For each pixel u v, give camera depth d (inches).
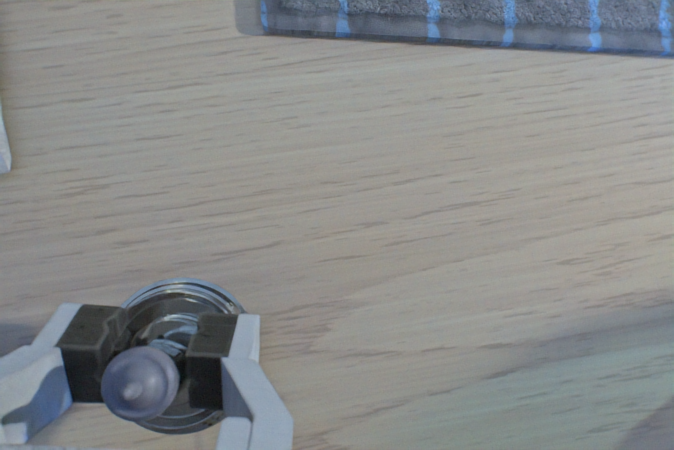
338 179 7.51
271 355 7.17
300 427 7.12
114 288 7.06
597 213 7.84
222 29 7.56
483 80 7.87
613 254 7.80
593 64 8.07
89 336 4.75
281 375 7.16
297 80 7.59
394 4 7.68
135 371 4.34
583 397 7.54
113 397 4.37
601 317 7.68
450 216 7.61
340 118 7.60
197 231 7.24
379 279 7.42
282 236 7.35
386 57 7.76
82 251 7.07
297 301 7.28
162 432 6.00
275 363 7.17
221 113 7.43
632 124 8.04
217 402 4.98
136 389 4.18
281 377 7.16
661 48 8.03
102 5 7.42
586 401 7.54
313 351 7.23
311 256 7.36
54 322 4.85
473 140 7.76
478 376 7.42
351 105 7.63
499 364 7.47
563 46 7.93
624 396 7.60
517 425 7.41
